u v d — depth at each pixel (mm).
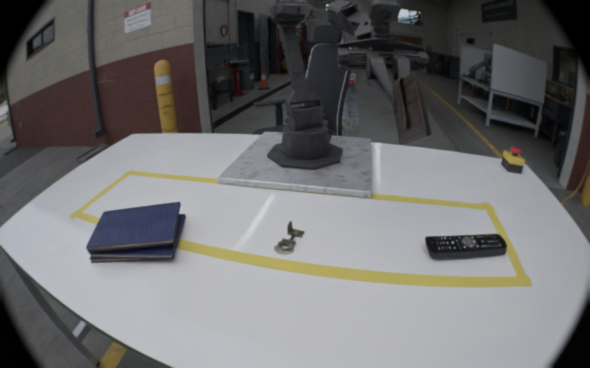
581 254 378
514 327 292
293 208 619
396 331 337
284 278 440
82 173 826
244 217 592
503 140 3514
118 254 444
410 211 595
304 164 751
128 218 510
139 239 453
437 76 11684
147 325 341
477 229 520
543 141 3712
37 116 3764
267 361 307
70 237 507
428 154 881
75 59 2924
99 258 444
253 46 7374
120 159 915
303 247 506
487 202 611
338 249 499
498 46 3330
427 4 11244
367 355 309
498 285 376
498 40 6112
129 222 498
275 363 305
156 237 460
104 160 920
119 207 626
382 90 395
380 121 4002
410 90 323
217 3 5069
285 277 442
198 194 678
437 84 8707
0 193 2334
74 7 2483
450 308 357
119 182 749
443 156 869
